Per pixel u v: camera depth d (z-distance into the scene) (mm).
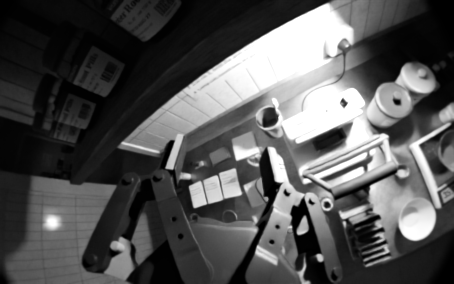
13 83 189
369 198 344
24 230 562
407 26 257
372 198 339
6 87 183
